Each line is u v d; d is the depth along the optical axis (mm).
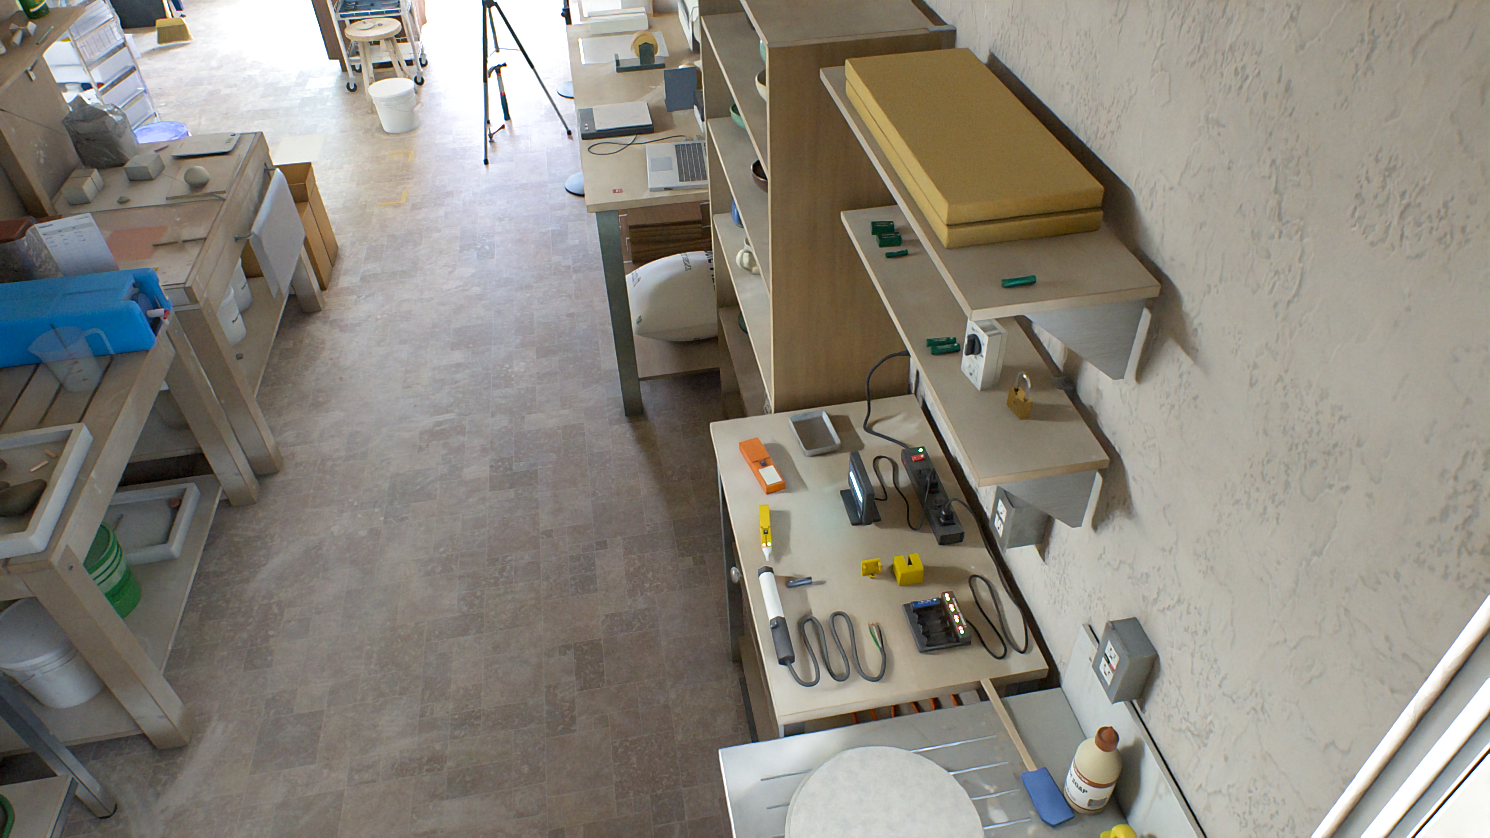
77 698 2676
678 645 2910
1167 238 1237
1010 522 1706
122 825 2529
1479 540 835
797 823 1544
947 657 1787
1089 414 1515
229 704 2796
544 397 3810
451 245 4704
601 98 3749
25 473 2362
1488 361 802
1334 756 1059
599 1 5090
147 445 3413
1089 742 1498
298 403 3821
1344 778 1048
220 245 3270
